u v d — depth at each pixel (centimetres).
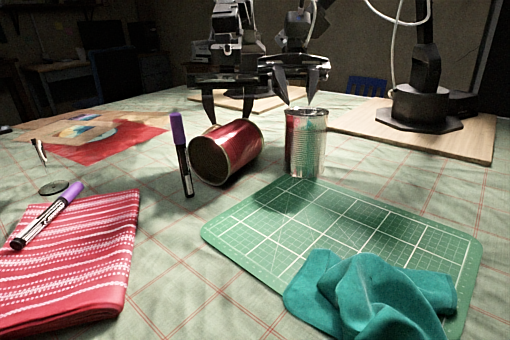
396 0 181.9
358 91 218.7
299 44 57.0
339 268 26.9
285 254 32.6
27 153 63.6
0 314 25.0
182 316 26.0
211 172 50.3
